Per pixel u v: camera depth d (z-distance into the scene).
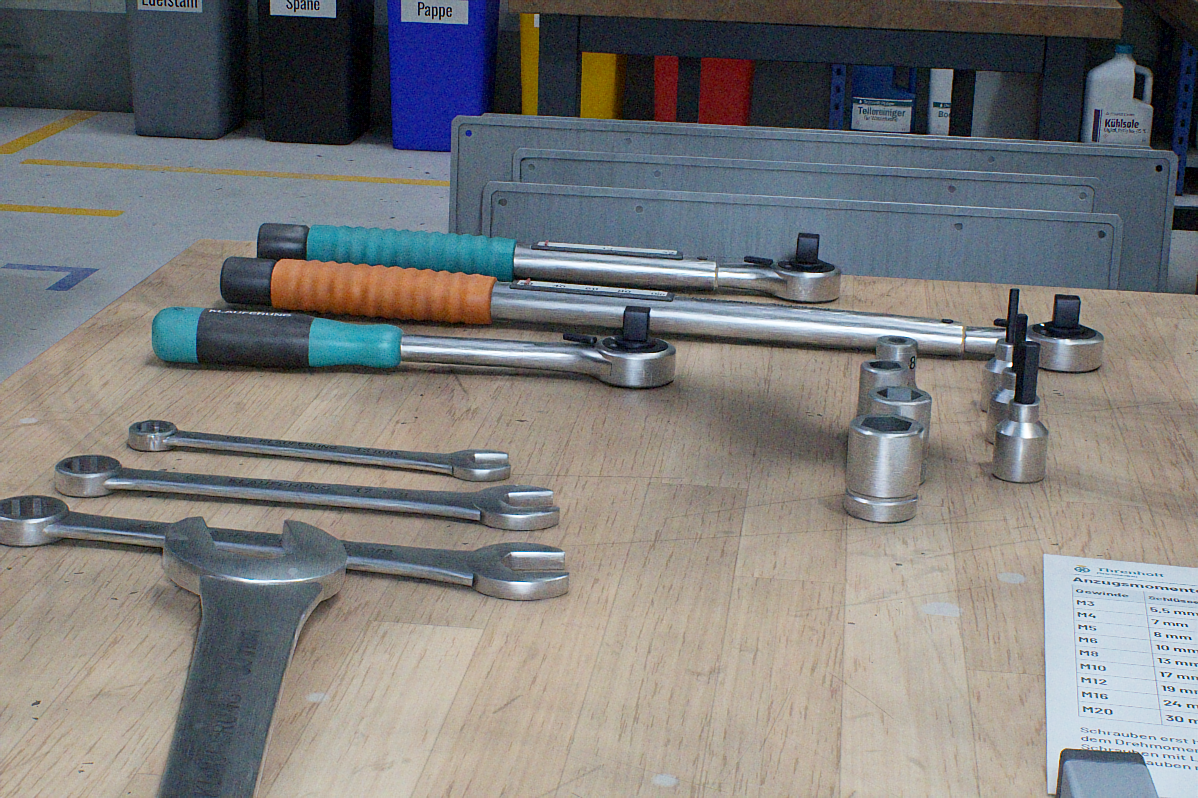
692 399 1.045
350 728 0.686
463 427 0.991
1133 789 0.551
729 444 0.979
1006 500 0.916
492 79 6.694
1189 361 1.139
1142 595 0.813
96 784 0.644
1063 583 0.823
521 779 0.655
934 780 0.663
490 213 1.912
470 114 6.499
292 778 0.651
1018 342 0.980
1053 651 0.760
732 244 1.895
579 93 2.786
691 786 0.654
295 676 0.722
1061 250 1.863
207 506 0.879
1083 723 0.703
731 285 1.246
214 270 1.268
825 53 2.708
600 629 0.769
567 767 0.664
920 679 0.735
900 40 2.693
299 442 0.944
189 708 0.654
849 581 0.821
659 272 1.243
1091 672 0.743
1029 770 0.672
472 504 0.873
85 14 6.971
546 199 1.906
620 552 0.843
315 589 0.758
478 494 0.882
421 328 1.156
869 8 2.647
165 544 0.771
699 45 2.724
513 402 1.031
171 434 0.946
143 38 6.544
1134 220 2.183
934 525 0.884
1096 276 1.864
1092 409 1.049
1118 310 1.241
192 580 0.757
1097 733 0.696
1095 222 1.853
